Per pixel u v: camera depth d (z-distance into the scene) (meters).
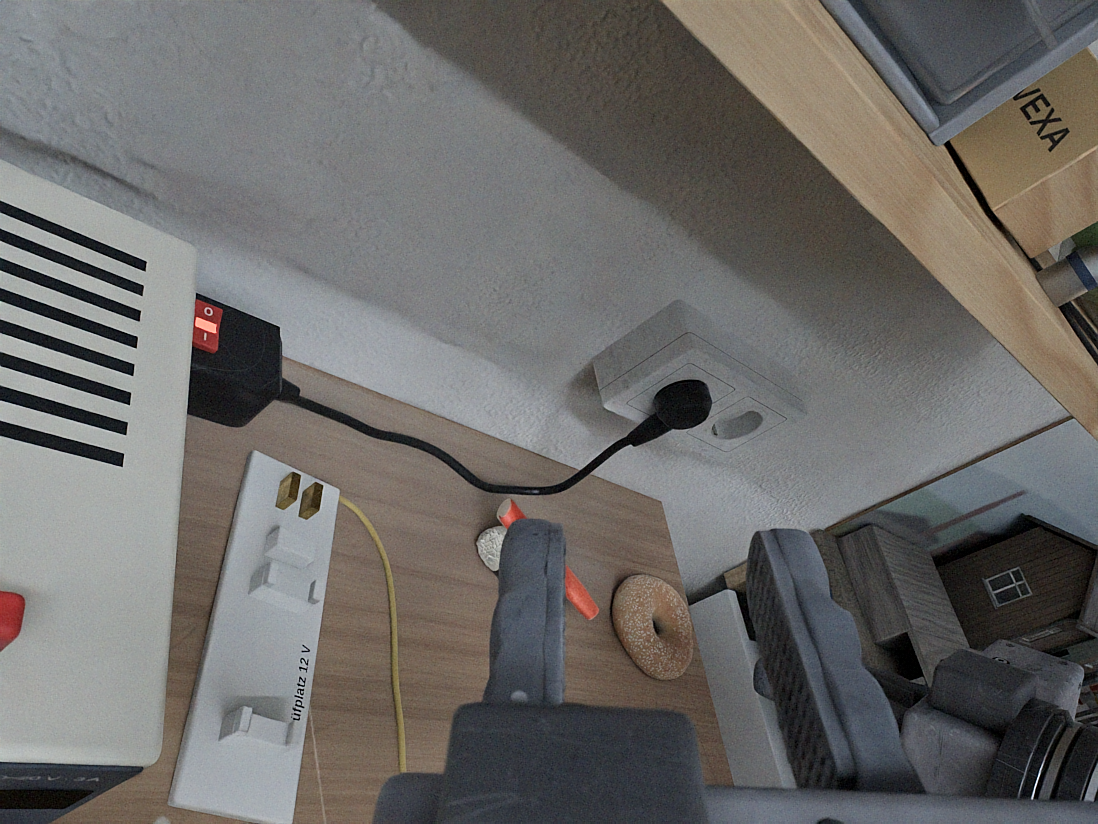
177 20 0.373
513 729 0.109
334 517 0.519
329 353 0.576
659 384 0.592
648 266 0.551
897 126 0.229
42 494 0.255
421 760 0.491
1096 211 0.319
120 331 0.301
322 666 0.474
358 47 0.396
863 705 0.155
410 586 0.548
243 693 0.425
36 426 0.264
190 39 0.381
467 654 0.555
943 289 0.619
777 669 0.183
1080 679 0.450
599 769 0.104
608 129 0.456
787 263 0.569
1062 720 0.374
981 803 0.126
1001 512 0.984
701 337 0.577
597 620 0.669
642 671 0.679
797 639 0.171
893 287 0.608
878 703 0.156
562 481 0.726
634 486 0.804
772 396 0.627
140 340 0.306
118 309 0.305
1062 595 0.944
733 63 0.194
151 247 0.329
